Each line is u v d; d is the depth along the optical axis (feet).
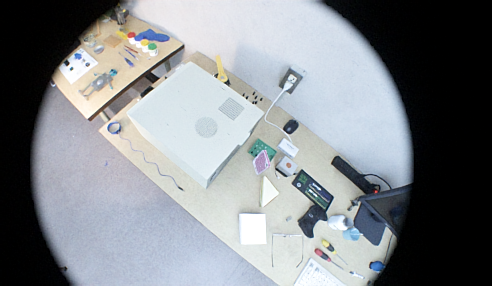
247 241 2.151
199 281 4.166
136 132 2.610
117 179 4.687
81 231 4.150
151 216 4.510
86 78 2.816
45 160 4.549
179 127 1.991
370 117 2.063
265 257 2.282
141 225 4.411
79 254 3.964
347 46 1.630
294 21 1.803
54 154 4.647
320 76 2.145
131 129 2.616
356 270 2.338
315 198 2.608
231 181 2.549
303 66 2.198
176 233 4.458
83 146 4.841
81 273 3.819
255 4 1.908
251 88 3.117
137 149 2.532
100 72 2.884
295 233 2.424
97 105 2.675
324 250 2.391
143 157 2.506
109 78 2.808
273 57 2.387
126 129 2.606
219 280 4.225
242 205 2.461
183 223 4.553
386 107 1.799
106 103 2.726
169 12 2.845
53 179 4.430
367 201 2.227
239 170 2.615
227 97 2.195
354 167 2.880
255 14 2.024
